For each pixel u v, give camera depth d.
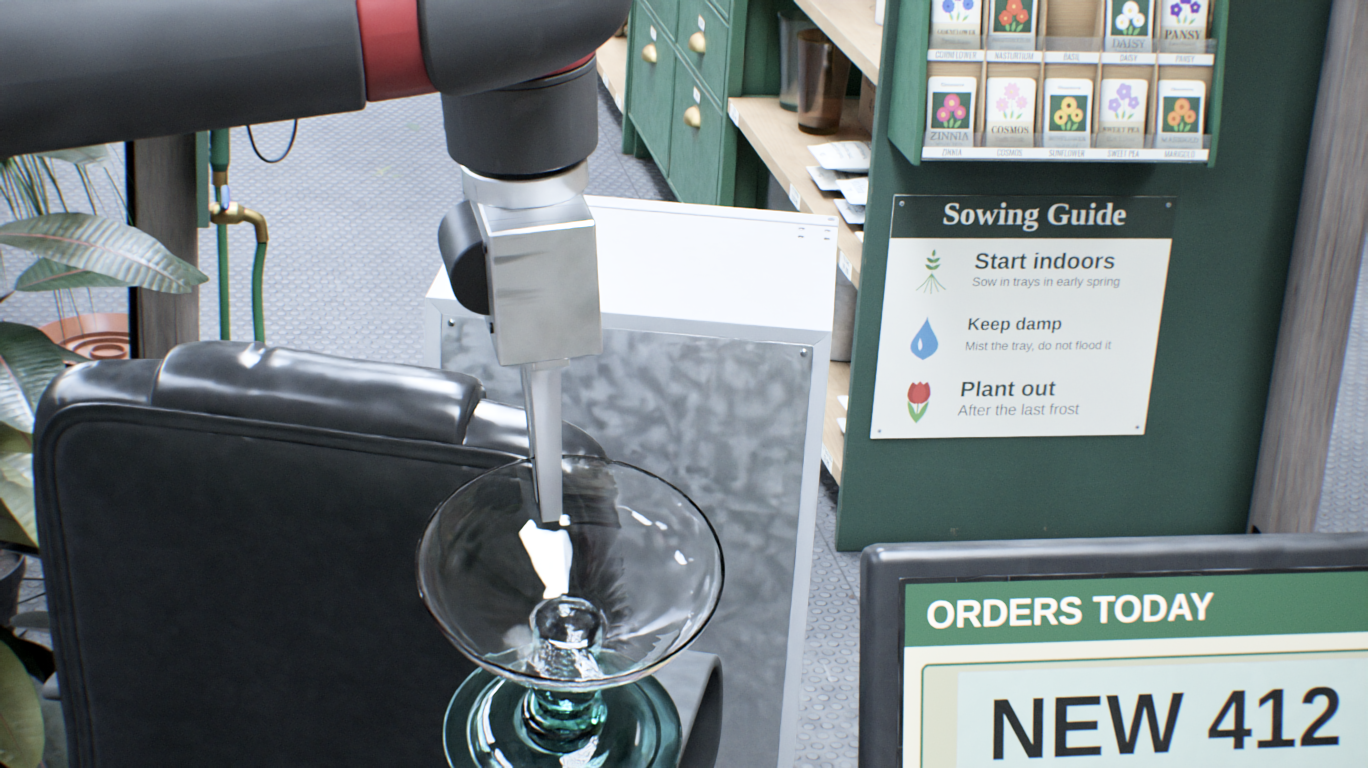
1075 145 3.881
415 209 5.927
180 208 3.647
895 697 1.146
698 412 2.872
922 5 3.773
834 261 3.061
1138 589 1.164
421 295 5.355
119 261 2.603
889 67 3.938
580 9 1.083
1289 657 1.183
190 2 1.031
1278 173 4.141
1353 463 4.793
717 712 2.548
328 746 2.163
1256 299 4.225
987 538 4.305
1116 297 4.168
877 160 3.995
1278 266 4.209
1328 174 4.058
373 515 2.001
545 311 1.257
